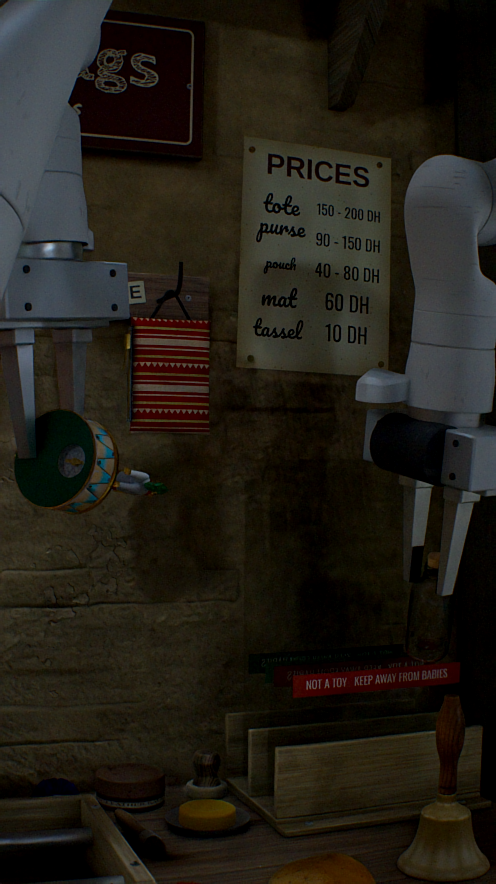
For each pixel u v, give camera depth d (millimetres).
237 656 1181
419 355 853
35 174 416
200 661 1166
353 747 1020
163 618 1154
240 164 1206
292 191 1219
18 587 1100
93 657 1123
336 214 1238
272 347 1205
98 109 1125
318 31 1249
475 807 1044
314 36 1247
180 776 1154
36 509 1109
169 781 1150
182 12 1185
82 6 424
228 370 1192
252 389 1198
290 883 735
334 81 1220
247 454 1196
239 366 1191
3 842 833
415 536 911
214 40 1199
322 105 1246
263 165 1207
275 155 1213
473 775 1068
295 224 1219
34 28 405
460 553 878
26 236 749
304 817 1001
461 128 1294
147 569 1152
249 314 1197
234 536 1183
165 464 1164
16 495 1102
